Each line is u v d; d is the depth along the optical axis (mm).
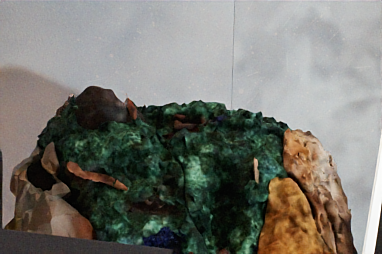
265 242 106
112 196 108
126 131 110
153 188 106
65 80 298
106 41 295
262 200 105
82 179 111
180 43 306
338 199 112
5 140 303
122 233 102
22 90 294
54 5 281
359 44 336
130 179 110
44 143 115
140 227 103
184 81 316
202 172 109
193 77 317
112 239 106
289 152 111
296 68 332
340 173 374
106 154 108
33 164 118
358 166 376
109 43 296
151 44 302
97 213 108
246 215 106
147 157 109
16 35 282
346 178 377
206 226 103
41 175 117
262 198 106
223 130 113
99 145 109
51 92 299
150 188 106
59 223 107
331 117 353
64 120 118
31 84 294
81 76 300
